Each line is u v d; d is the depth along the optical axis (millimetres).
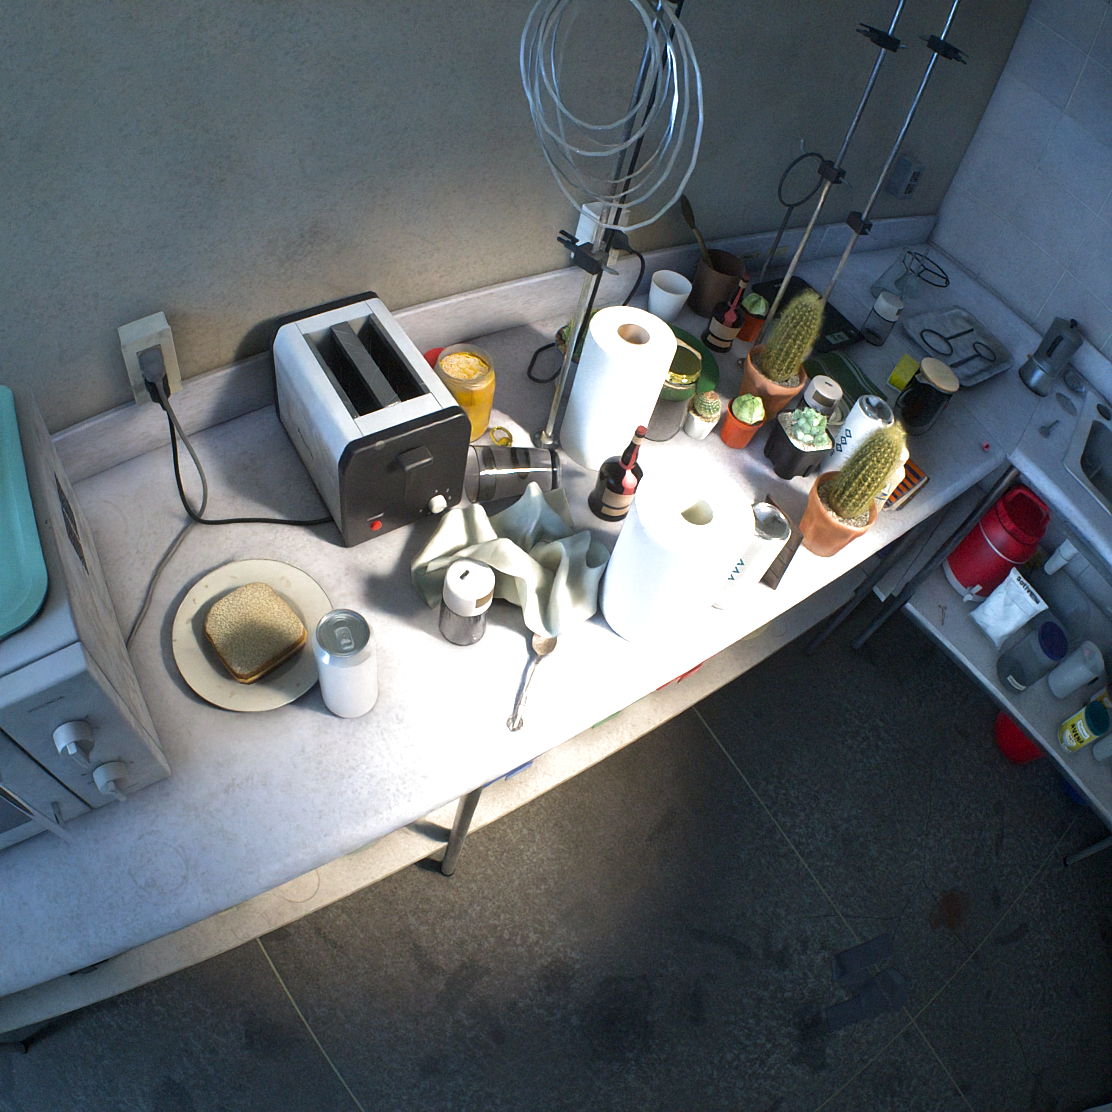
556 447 1150
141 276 820
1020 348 1654
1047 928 1694
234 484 1029
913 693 2089
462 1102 1335
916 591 1879
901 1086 1418
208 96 677
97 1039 1231
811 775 1899
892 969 1604
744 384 1239
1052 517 1545
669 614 921
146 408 970
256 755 829
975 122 1497
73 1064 1173
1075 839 1872
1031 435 1440
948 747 2003
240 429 1084
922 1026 1520
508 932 1577
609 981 1542
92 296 794
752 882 1717
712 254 1364
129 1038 1257
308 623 919
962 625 1844
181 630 878
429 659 935
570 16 829
